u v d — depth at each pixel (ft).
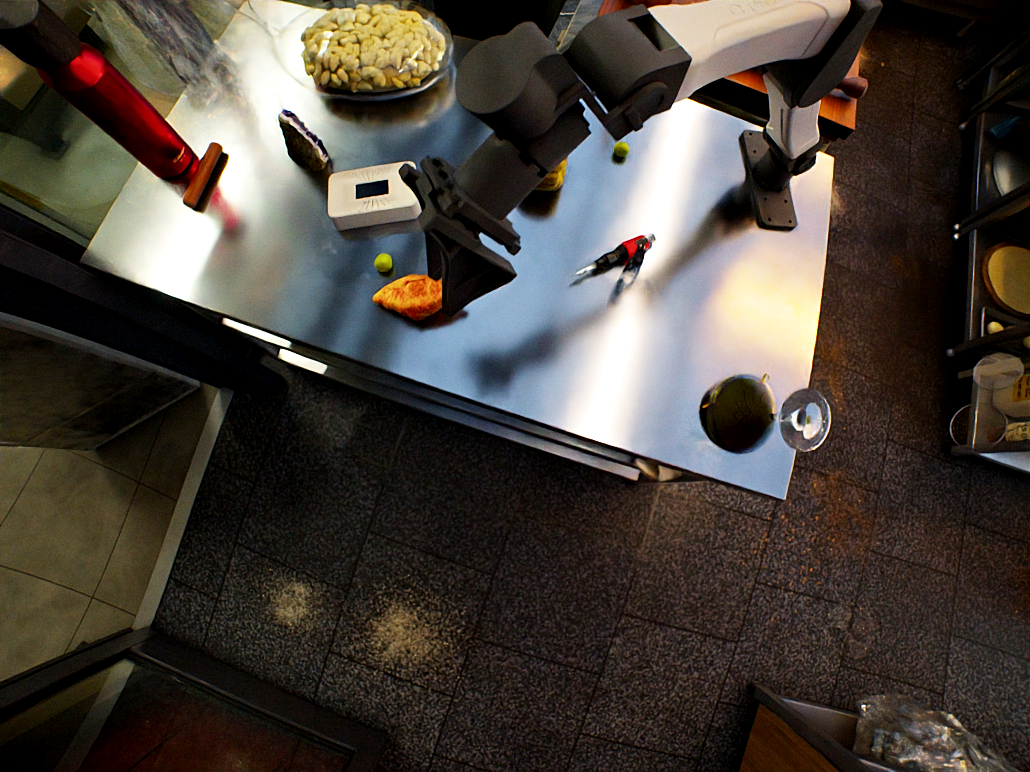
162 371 4.114
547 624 4.523
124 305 2.567
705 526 4.784
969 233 5.436
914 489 4.958
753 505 4.848
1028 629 4.682
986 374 4.826
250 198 2.388
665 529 4.763
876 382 5.203
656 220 2.458
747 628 4.580
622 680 4.431
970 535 4.874
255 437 4.748
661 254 2.418
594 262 2.313
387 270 2.296
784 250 2.467
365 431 4.823
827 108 2.679
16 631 4.202
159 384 4.467
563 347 2.292
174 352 3.682
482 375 2.247
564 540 4.700
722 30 1.063
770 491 2.197
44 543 4.380
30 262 1.990
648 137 2.571
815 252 2.478
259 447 4.729
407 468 4.770
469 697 4.333
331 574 4.514
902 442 5.068
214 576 4.427
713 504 4.834
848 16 1.135
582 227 2.426
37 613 4.242
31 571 4.319
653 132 2.580
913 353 5.311
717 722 4.364
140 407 4.594
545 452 4.489
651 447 2.216
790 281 2.430
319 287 2.299
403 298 2.179
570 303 2.338
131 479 4.570
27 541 4.376
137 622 4.263
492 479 4.790
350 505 4.666
